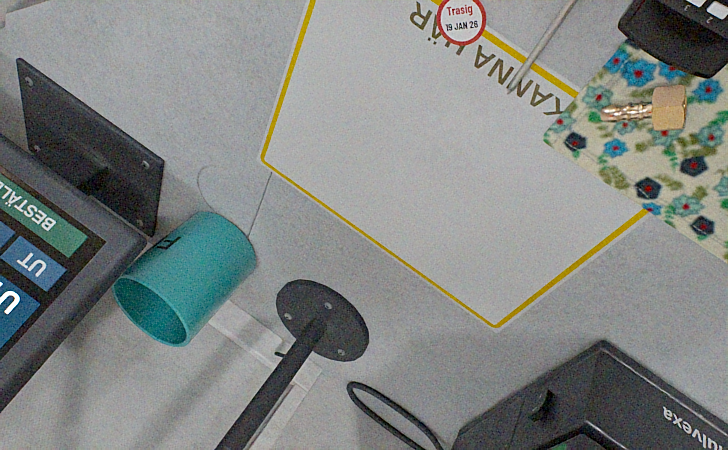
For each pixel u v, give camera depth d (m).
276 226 0.462
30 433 0.457
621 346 0.363
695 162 0.270
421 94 0.319
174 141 0.458
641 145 0.277
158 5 0.376
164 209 0.529
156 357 0.528
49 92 0.490
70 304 0.378
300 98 0.365
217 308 0.470
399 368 0.502
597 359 0.348
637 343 0.355
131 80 0.437
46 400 0.474
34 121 0.531
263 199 0.449
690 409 0.350
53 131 0.526
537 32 0.270
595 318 0.359
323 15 0.319
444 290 0.410
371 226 0.406
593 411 0.320
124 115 0.469
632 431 0.322
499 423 0.426
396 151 0.353
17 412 0.462
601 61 0.264
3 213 0.387
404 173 0.361
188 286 0.437
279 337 0.572
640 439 0.321
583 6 0.253
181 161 0.470
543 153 0.306
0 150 0.398
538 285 0.364
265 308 0.552
